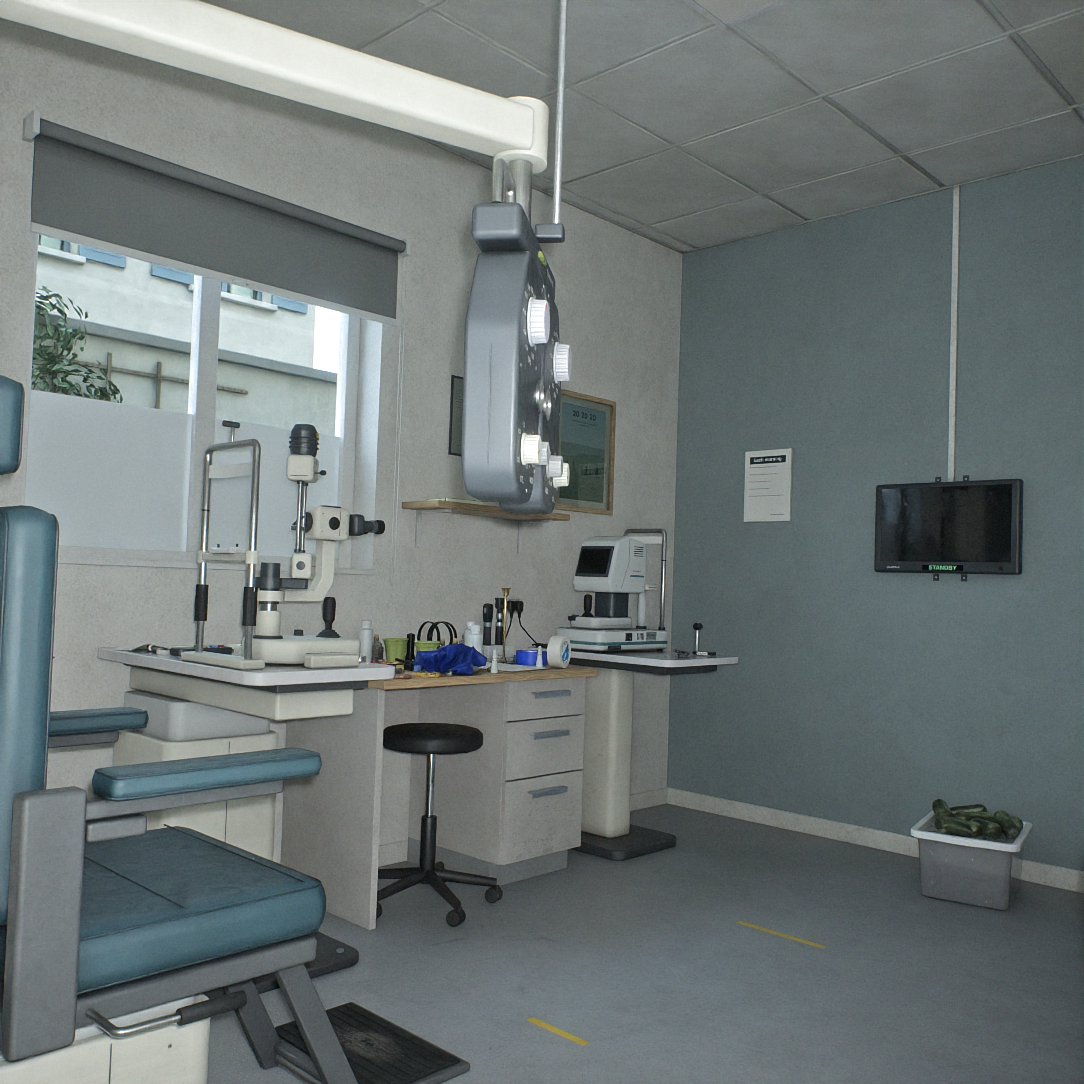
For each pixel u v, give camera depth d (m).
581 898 3.369
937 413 4.086
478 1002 2.508
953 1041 2.380
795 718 4.457
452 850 3.573
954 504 3.943
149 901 1.472
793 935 3.077
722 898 3.422
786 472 4.530
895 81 3.261
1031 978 2.793
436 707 3.670
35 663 1.309
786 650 4.504
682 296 4.997
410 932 2.989
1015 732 3.820
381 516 3.675
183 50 1.090
